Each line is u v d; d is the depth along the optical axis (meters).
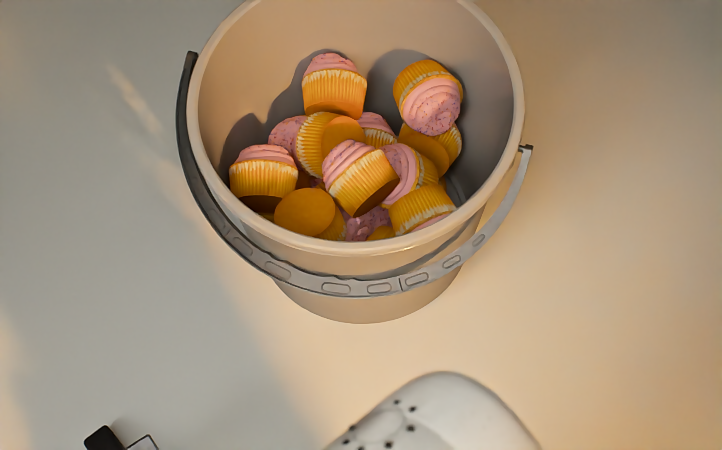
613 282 1.094
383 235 1.008
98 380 1.065
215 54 0.941
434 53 1.025
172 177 1.161
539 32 1.227
